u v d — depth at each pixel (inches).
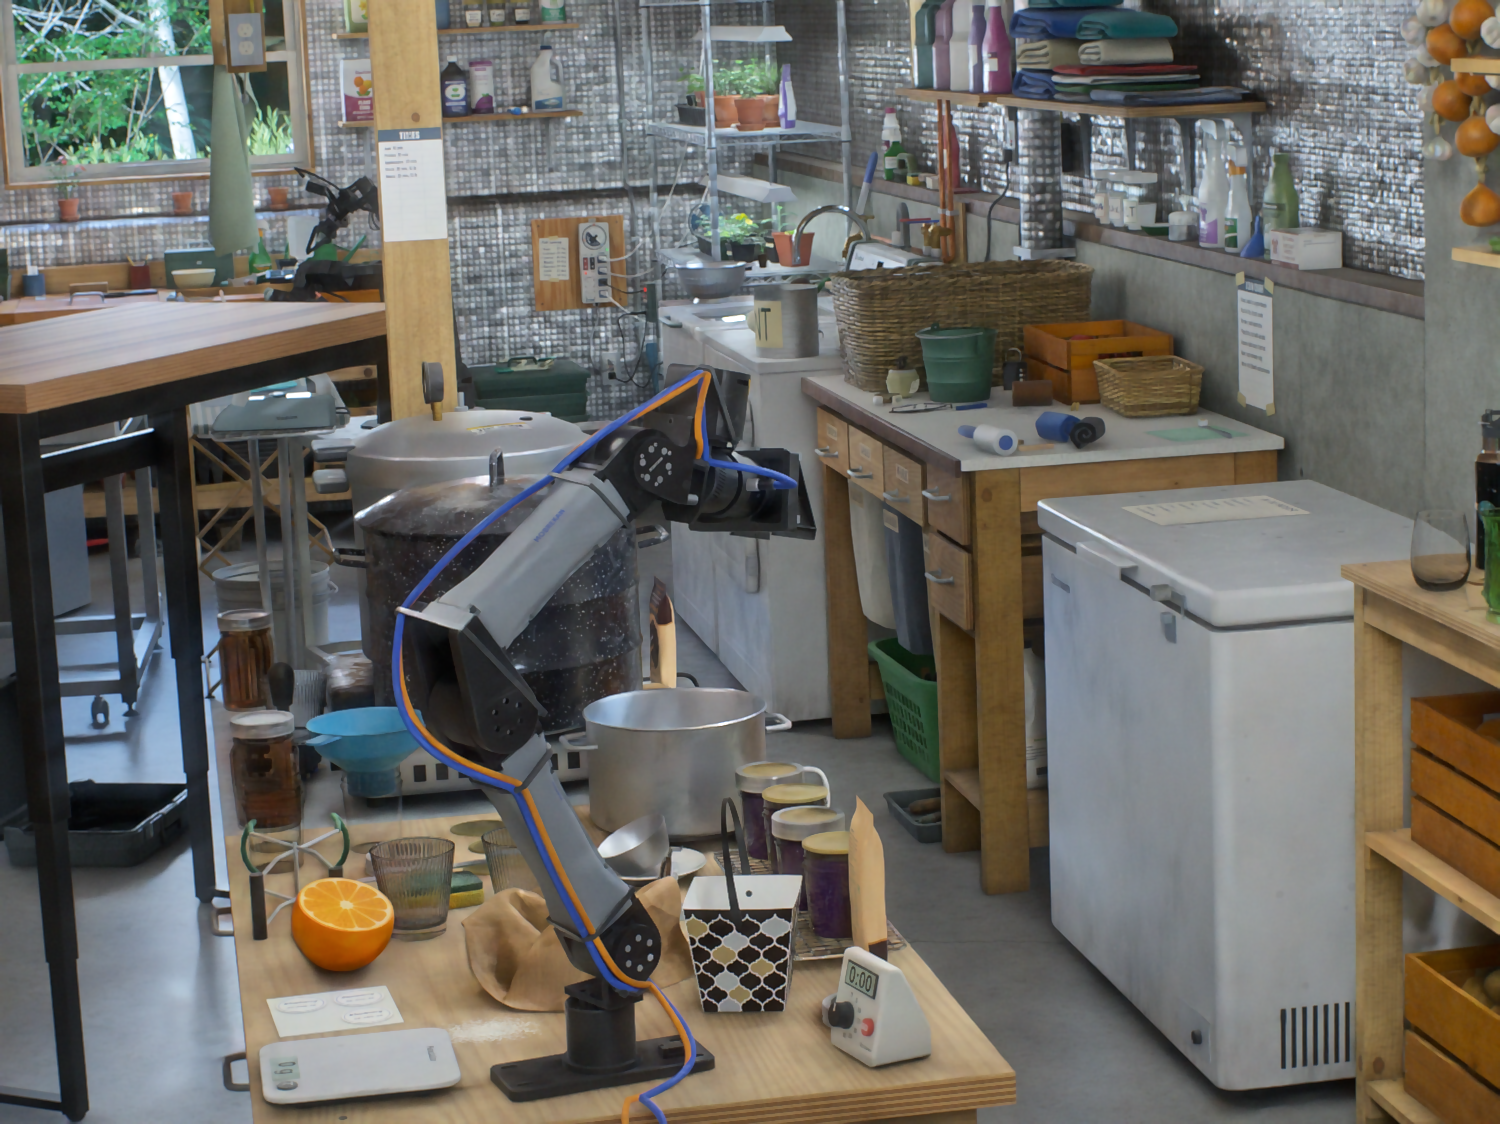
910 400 272.32
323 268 288.63
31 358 206.45
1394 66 227.83
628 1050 106.13
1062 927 227.07
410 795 146.05
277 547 416.61
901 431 253.52
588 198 443.01
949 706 253.74
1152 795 203.25
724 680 324.21
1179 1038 201.31
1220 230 260.45
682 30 446.67
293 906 119.09
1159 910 203.57
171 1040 217.02
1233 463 241.41
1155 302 272.85
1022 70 286.71
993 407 265.58
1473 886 174.23
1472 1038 176.78
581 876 104.16
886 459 263.61
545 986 114.77
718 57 448.25
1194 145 273.15
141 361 202.41
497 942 115.98
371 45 163.75
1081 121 303.33
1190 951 197.73
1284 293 241.21
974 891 244.88
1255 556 199.10
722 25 447.55
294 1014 114.55
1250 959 192.45
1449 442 212.02
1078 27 273.15
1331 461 234.06
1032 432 249.86
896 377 272.63
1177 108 252.86
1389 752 185.73
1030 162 294.60
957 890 245.36
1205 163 270.40
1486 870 173.05
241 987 118.15
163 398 206.10
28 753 196.84
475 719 99.94
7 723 275.80
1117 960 213.86
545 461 155.76
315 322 222.13
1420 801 182.38
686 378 104.48
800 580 298.59
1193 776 194.57
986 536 238.61
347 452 157.63
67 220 431.17
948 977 223.87
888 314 276.32
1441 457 213.56
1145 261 274.74
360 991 116.82
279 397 273.99
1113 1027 211.60
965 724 254.27
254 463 301.54
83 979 231.69
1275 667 189.47
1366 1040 188.68
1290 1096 197.03
